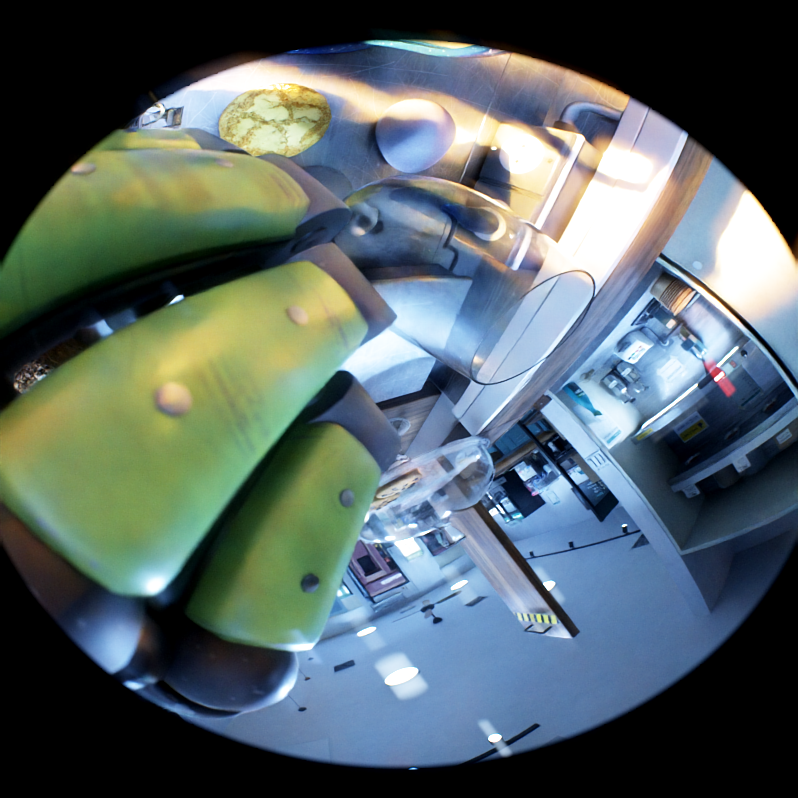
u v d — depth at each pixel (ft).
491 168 0.668
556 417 4.516
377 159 0.578
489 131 0.564
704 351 2.802
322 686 6.193
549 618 1.969
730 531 2.086
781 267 0.922
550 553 12.379
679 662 1.406
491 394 1.341
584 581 7.170
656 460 3.941
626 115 0.284
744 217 1.014
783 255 0.819
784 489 1.524
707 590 2.287
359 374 1.118
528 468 15.465
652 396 4.410
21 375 0.339
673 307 2.458
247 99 0.255
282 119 0.343
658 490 3.499
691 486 3.194
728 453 2.608
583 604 5.719
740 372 2.730
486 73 0.322
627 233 0.573
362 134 0.486
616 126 0.364
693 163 0.309
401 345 1.087
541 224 0.700
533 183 0.597
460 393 1.612
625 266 0.711
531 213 0.665
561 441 13.316
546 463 15.320
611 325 3.181
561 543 13.090
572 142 0.428
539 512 17.659
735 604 1.596
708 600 2.140
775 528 2.000
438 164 0.654
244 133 0.339
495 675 4.193
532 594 2.128
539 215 0.672
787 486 1.492
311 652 11.311
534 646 4.852
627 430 4.269
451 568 19.022
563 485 15.402
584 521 14.301
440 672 5.407
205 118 0.267
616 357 4.381
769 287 1.184
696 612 2.216
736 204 0.997
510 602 2.476
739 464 2.403
